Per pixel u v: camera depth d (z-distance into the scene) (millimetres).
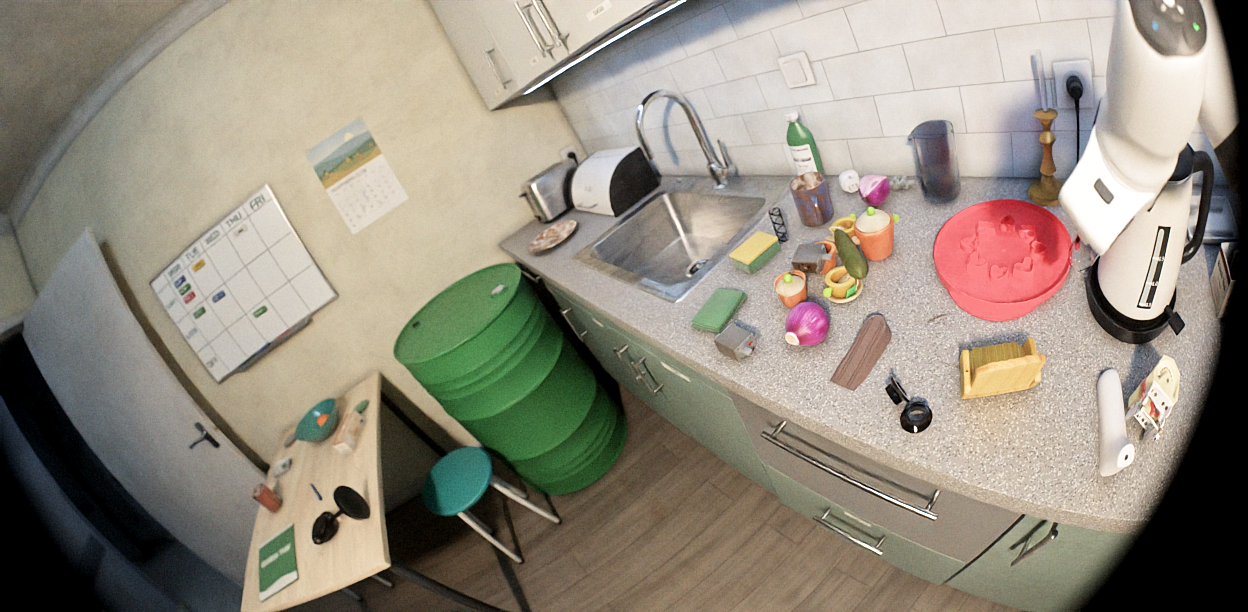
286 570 501
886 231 535
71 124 679
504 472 1583
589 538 1096
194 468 864
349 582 495
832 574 597
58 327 499
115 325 753
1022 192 435
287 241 1357
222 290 1192
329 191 1453
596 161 1570
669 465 1285
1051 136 342
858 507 477
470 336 1133
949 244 483
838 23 666
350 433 1048
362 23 1476
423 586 615
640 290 897
